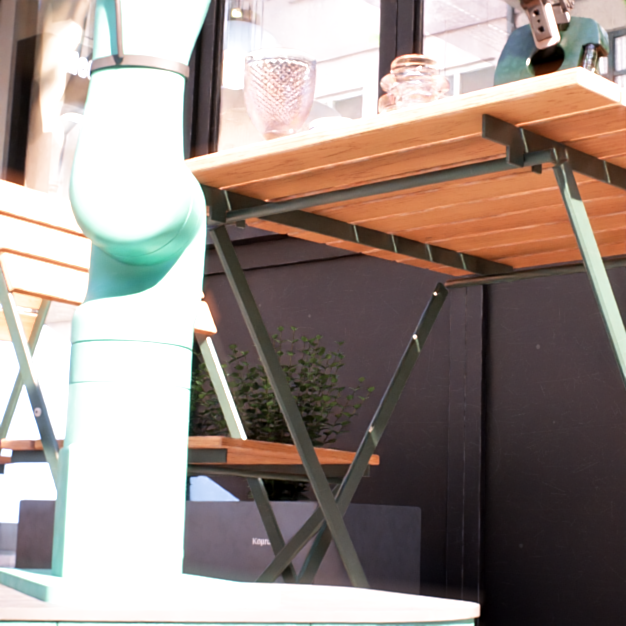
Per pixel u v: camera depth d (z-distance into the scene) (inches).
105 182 40.36
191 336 41.75
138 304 40.50
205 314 83.75
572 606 104.22
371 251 70.41
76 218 40.71
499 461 110.29
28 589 36.56
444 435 113.93
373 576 95.94
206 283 133.81
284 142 52.32
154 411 39.97
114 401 39.68
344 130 50.35
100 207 40.26
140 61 41.07
